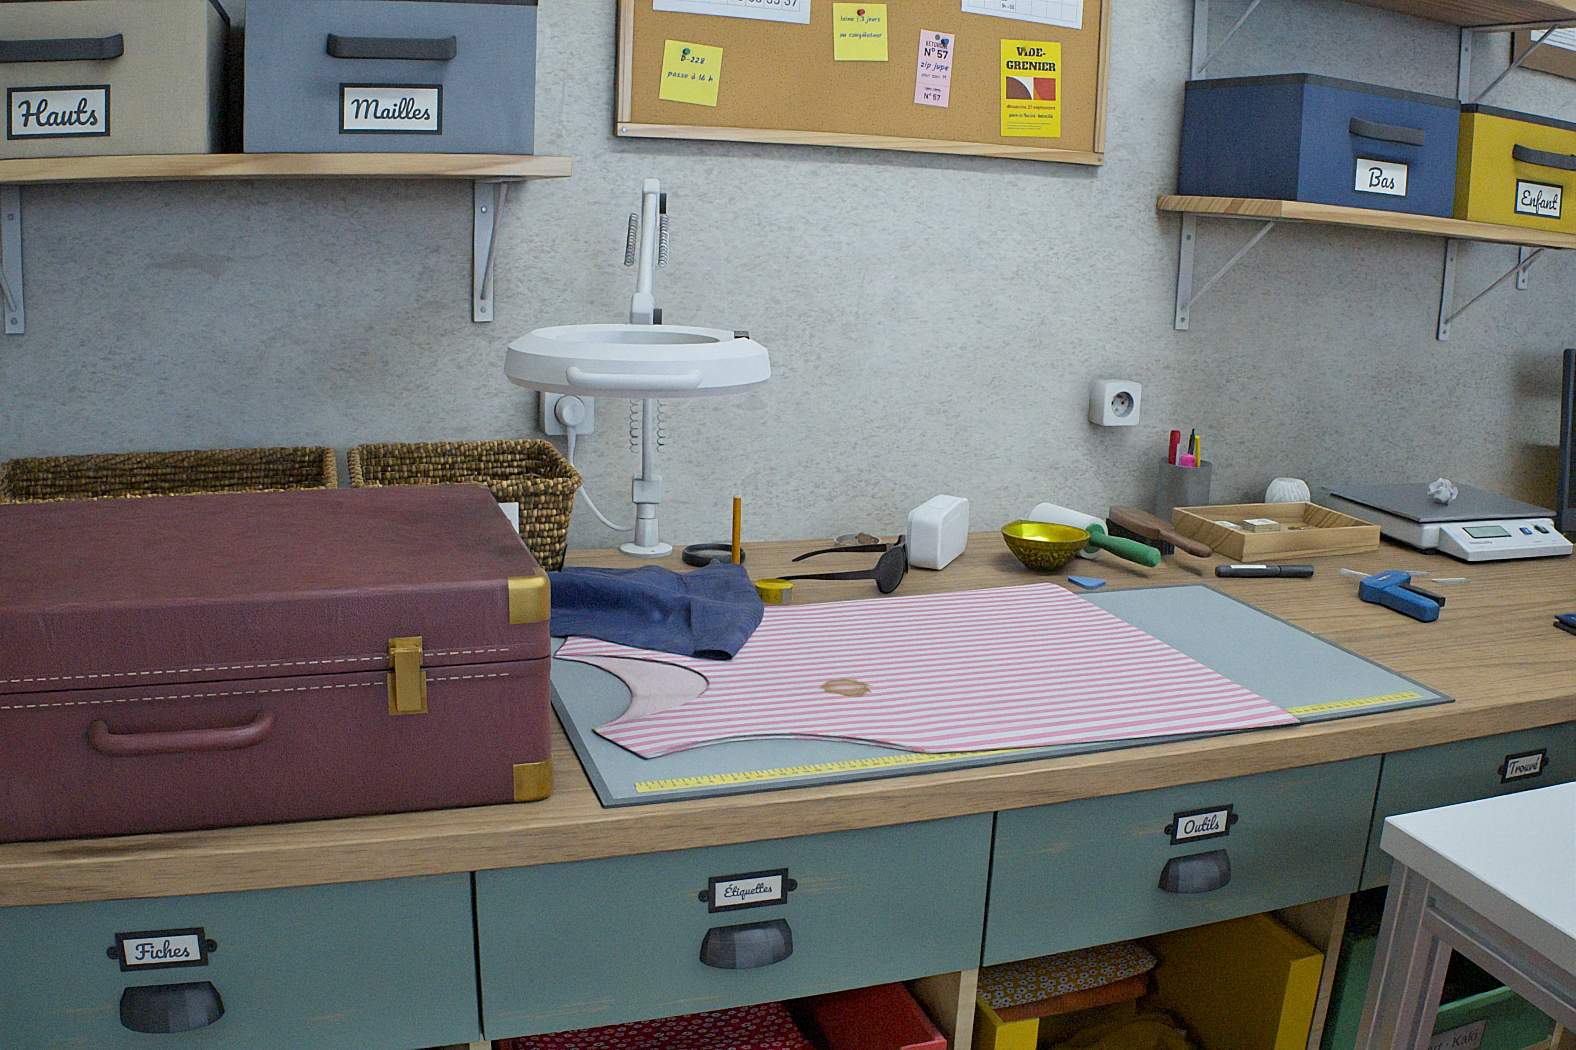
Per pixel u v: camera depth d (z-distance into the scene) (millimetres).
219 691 933
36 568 967
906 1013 1269
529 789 1033
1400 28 2085
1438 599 1650
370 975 1006
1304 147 1729
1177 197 1954
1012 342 1983
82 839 923
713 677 1309
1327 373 2190
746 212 1807
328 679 960
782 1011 1478
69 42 1210
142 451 1620
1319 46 2041
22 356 1542
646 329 1174
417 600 970
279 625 939
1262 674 1388
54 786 906
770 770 1111
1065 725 1220
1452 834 1086
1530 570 1886
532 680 1015
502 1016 1051
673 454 1854
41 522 1104
